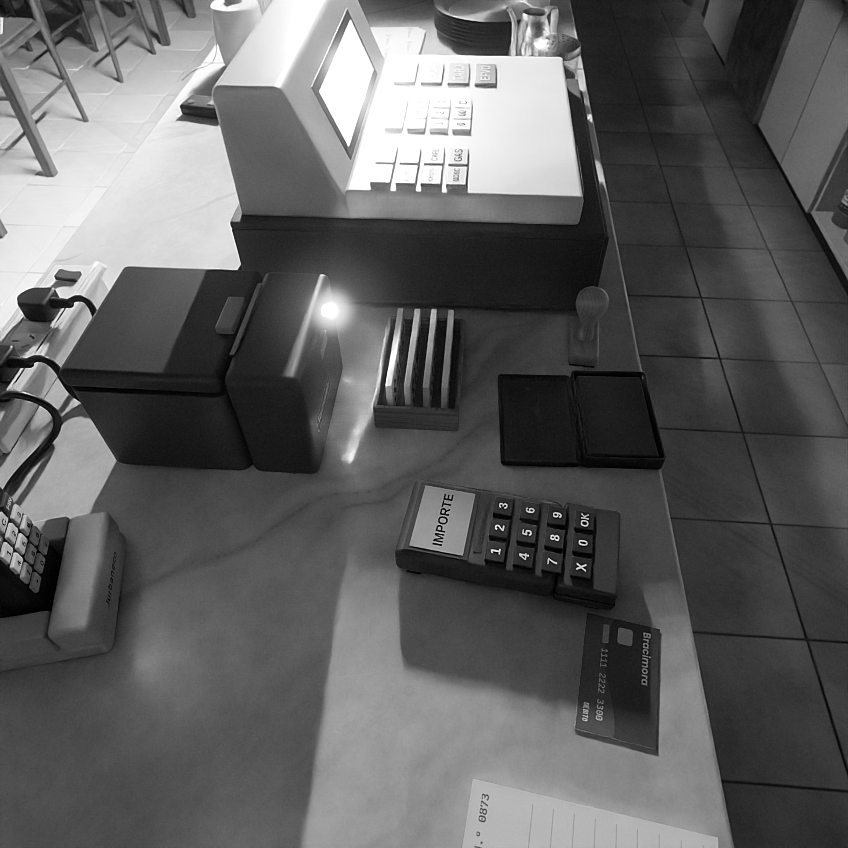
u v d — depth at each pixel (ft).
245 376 1.623
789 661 4.650
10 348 2.022
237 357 1.666
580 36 12.439
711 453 5.875
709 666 4.634
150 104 10.767
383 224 2.162
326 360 1.908
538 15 3.528
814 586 5.021
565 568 1.608
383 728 1.464
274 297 1.821
